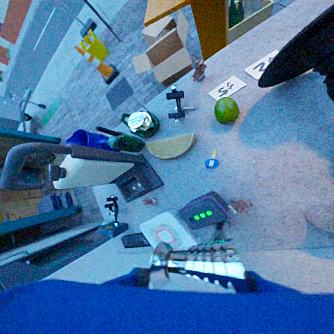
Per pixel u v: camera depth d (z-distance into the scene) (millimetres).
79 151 183
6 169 150
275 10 752
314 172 187
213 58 257
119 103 1545
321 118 181
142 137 341
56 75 2608
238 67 234
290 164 202
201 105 273
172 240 275
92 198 1875
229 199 249
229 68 243
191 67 1029
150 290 58
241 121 236
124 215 402
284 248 205
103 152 225
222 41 409
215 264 83
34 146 138
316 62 131
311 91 184
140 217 367
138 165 347
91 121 1865
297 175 197
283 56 133
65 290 56
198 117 277
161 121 326
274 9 754
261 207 223
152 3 292
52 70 2745
